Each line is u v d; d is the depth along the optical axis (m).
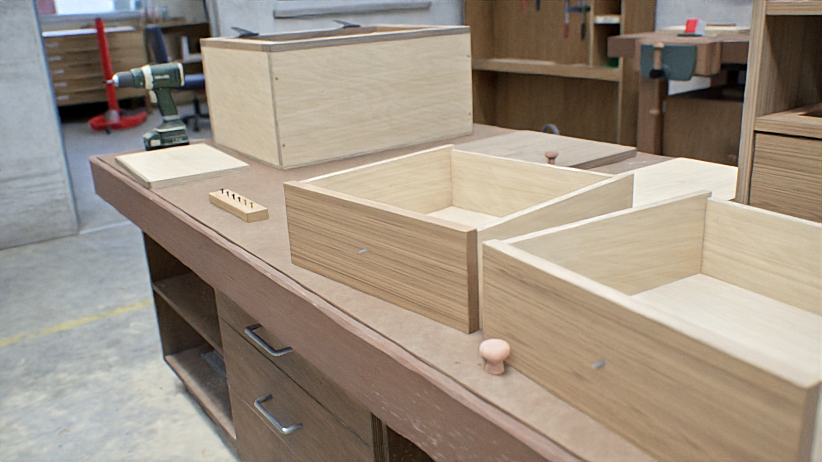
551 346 0.743
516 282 0.774
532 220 0.938
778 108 1.045
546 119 4.639
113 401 2.192
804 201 0.987
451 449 0.796
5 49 3.447
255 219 1.392
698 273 1.008
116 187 1.857
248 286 1.213
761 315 0.876
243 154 1.976
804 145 0.970
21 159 3.592
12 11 3.428
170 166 1.812
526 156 1.715
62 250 3.578
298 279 1.098
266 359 1.416
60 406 2.180
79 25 7.797
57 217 3.749
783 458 0.529
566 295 0.706
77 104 7.301
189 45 8.499
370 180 1.227
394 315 0.960
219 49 1.952
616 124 4.194
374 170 1.228
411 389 0.840
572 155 1.701
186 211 1.483
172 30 8.351
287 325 1.109
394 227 0.949
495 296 0.814
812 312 0.875
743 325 0.853
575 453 0.661
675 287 0.967
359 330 0.925
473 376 0.800
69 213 3.778
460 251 0.870
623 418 0.670
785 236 0.886
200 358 2.193
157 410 2.132
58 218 3.752
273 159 1.820
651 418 0.638
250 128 1.897
